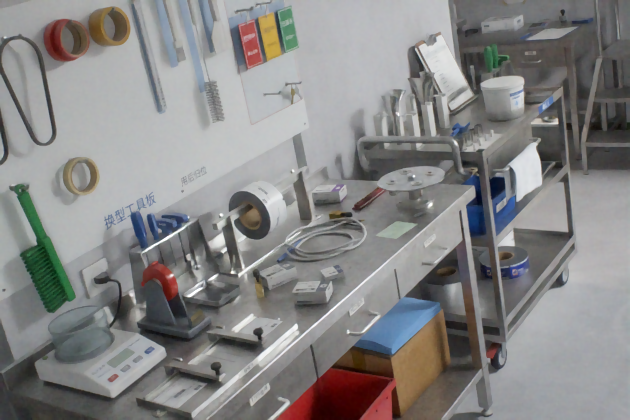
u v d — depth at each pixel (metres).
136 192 2.270
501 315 3.047
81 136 2.114
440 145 3.065
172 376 1.850
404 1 3.379
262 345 1.912
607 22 5.276
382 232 2.429
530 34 5.173
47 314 2.074
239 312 2.125
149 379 1.896
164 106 2.320
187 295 2.258
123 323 2.199
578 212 4.360
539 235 3.724
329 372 2.702
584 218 4.275
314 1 2.894
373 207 2.635
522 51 5.030
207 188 2.511
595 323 3.326
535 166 3.015
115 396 1.855
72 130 2.091
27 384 1.988
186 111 2.406
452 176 3.696
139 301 2.262
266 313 2.090
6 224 1.954
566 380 3.009
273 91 2.718
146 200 2.300
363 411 2.670
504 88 3.136
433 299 3.289
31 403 1.932
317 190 2.771
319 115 2.950
